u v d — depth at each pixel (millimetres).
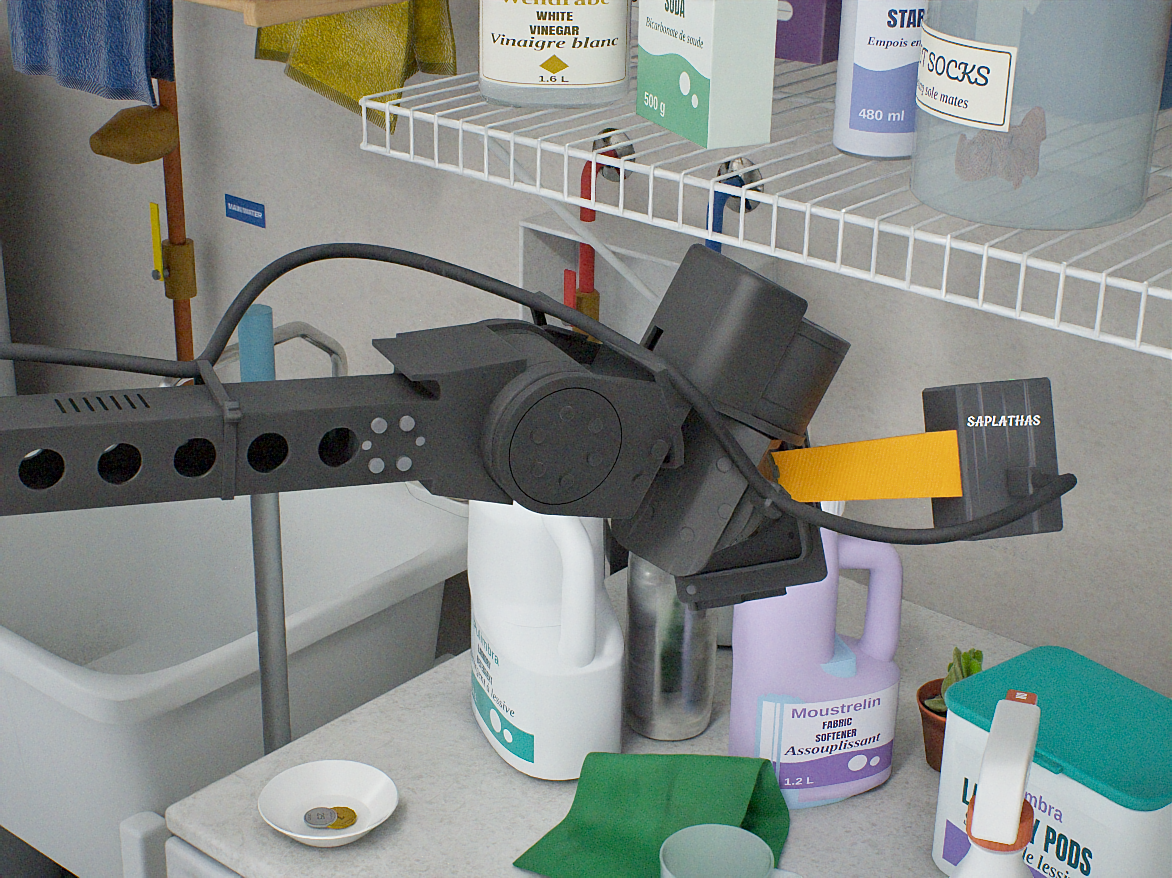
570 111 1998
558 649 1413
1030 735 1057
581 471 748
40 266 2740
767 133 1346
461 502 2178
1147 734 1261
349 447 726
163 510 2430
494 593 1445
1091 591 1754
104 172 2571
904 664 1619
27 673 1862
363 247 794
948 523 825
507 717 1442
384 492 2214
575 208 2008
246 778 1444
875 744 1419
